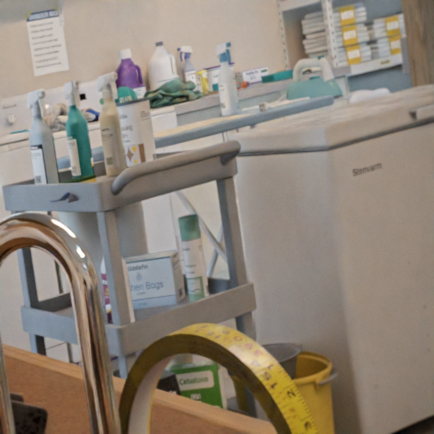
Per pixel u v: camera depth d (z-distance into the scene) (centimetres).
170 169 288.7
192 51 628.1
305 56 668.0
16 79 574.3
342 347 329.9
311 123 338.8
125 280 294.7
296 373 343.1
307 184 332.0
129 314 283.9
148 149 321.7
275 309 357.0
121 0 605.7
